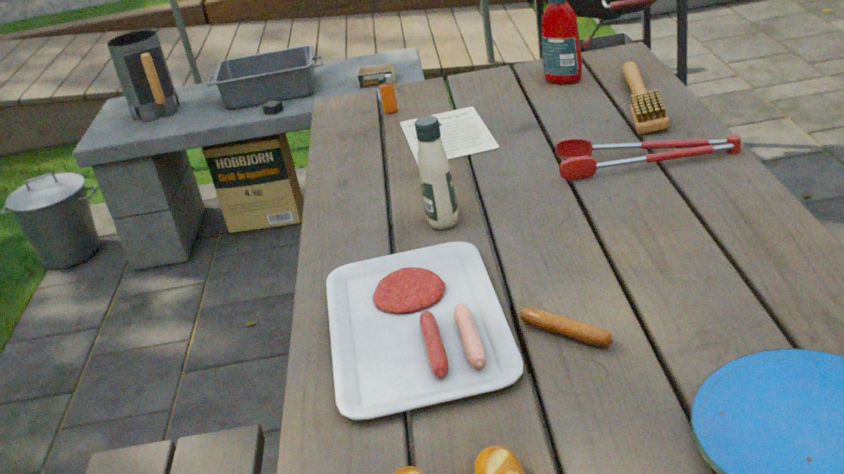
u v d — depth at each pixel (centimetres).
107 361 242.1
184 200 291.5
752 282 107.5
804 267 108.3
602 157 142.3
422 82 185.1
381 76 267.6
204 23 472.0
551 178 138.6
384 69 274.0
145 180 267.8
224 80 277.6
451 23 453.9
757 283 106.9
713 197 126.1
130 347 246.4
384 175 150.3
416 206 137.0
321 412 97.8
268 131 260.9
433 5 479.3
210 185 333.6
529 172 141.5
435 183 124.7
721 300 104.9
